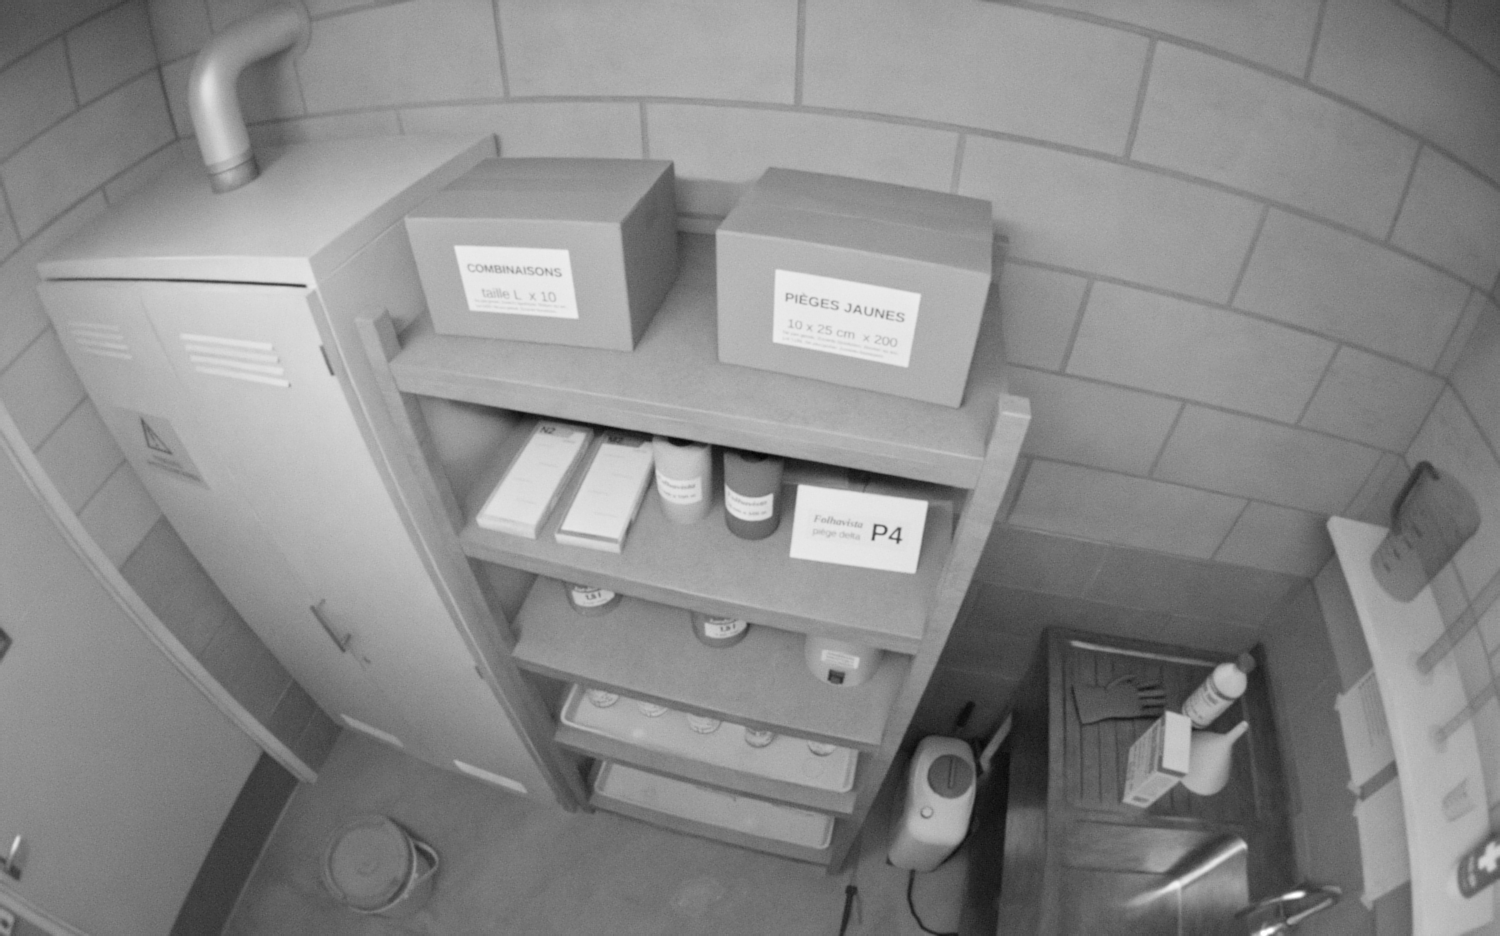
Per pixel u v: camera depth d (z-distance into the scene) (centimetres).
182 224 90.5
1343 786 100.5
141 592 137.3
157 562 142.3
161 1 96.3
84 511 117.9
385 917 180.8
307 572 133.0
